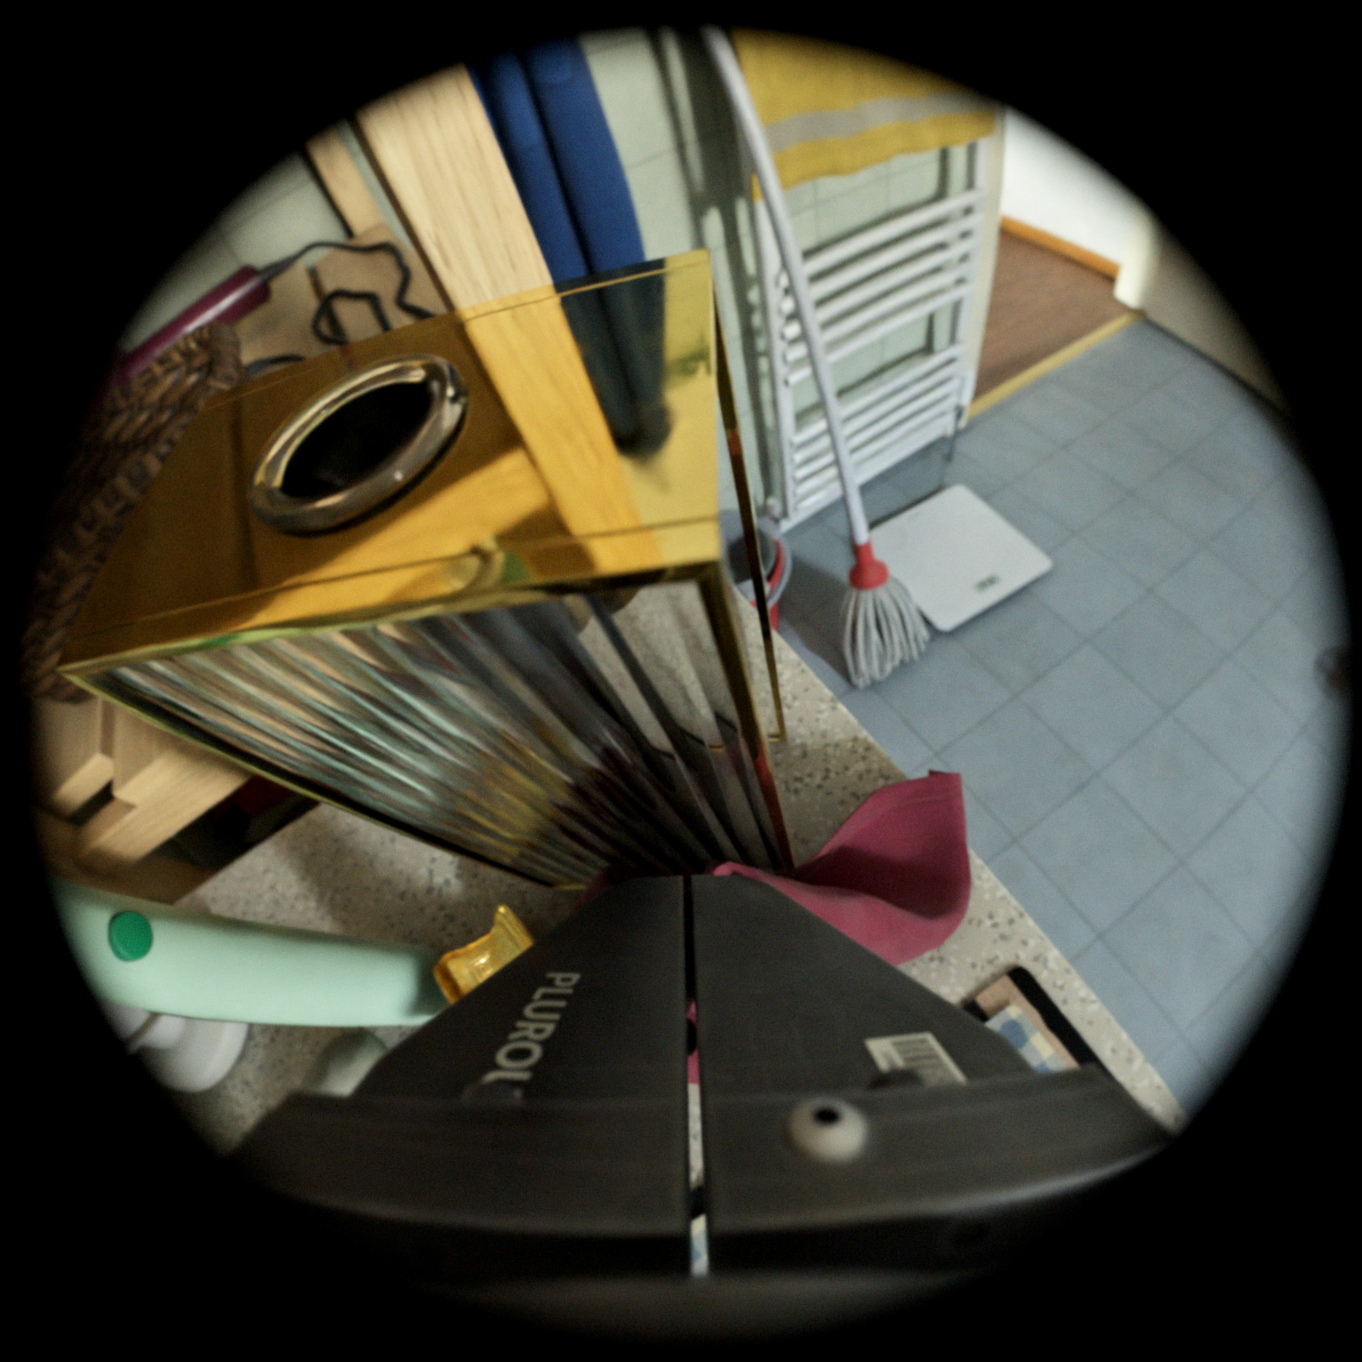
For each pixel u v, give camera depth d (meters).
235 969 0.127
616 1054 0.060
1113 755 0.982
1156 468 1.244
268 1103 0.201
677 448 0.058
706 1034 0.063
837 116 0.605
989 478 1.328
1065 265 1.686
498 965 0.202
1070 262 1.690
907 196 0.865
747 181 0.668
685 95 0.611
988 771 1.021
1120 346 1.458
